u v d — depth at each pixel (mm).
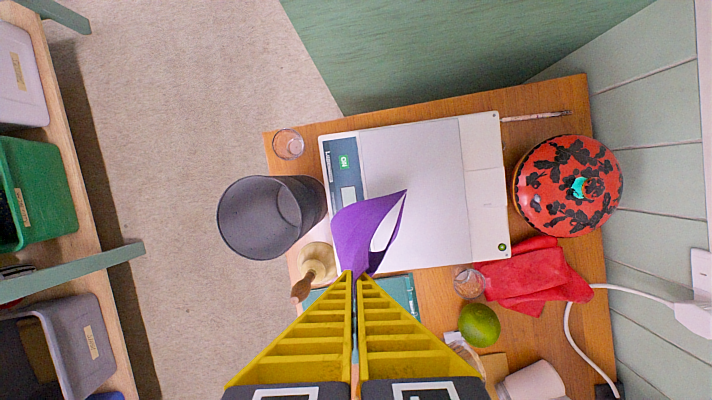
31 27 1212
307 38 313
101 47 1406
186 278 1504
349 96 562
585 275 516
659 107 387
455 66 490
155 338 1545
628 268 480
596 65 477
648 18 383
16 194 1074
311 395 80
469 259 447
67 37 1409
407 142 434
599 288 517
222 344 1532
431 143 432
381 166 439
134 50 1401
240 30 1370
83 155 1463
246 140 1420
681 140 367
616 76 444
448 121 428
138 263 1507
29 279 1005
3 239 1285
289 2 248
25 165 1119
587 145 403
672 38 359
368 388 82
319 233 529
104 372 1282
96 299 1309
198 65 1395
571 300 476
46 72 1228
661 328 439
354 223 264
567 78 485
